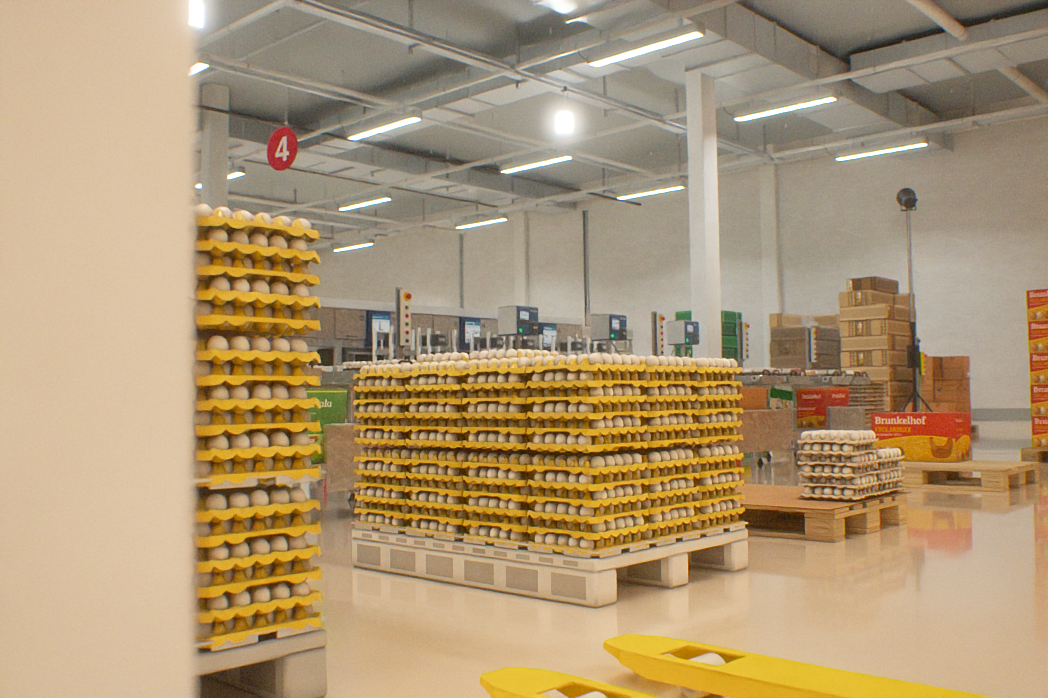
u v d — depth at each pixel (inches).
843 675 75.47
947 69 535.97
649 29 451.36
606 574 118.76
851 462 175.92
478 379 132.15
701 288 523.20
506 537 128.18
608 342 435.69
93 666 15.92
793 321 660.26
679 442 133.85
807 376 390.35
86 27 16.27
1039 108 563.25
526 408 128.36
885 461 185.92
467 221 883.90
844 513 169.12
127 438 16.54
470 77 558.71
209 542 75.55
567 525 122.16
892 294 624.35
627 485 123.90
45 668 15.35
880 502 181.69
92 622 15.95
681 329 472.47
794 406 418.48
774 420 341.96
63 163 15.92
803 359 638.77
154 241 17.04
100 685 15.99
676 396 131.37
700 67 499.88
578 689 76.26
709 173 528.22
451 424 136.20
